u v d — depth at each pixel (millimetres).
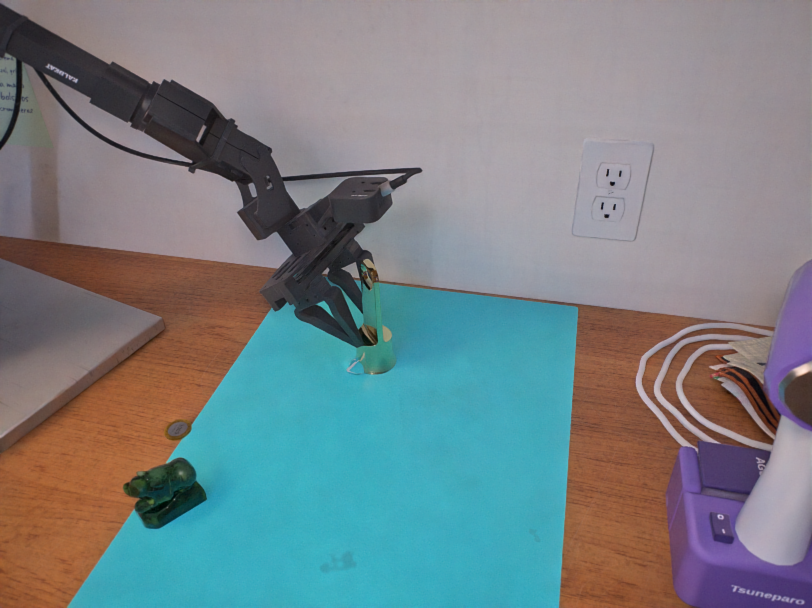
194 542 551
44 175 898
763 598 465
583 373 706
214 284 861
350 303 818
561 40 644
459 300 817
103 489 599
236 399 687
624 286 782
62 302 805
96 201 902
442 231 799
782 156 656
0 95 838
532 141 708
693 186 695
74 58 560
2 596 518
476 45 666
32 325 769
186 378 716
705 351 730
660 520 558
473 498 579
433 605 502
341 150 769
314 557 537
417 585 515
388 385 698
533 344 746
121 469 617
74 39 770
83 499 590
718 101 642
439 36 669
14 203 941
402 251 829
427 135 733
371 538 550
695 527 476
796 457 414
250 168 618
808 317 346
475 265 815
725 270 740
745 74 622
